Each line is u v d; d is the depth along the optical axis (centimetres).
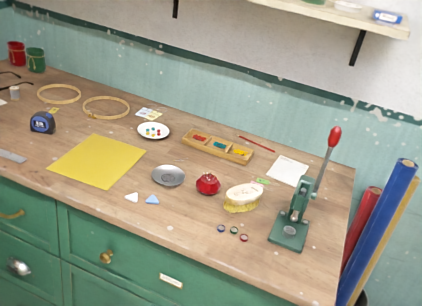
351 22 94.3
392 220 127.5
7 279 139.0
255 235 101.4
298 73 131.2
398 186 115.1
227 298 100.1
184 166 122.6
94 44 157.4
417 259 145.4
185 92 151.3
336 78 127.2
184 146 132.6
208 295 102.4
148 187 111.1
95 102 149.3
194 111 153.6
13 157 112.8
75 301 129.5
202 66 143.5
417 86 119.1
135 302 115.2
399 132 127.2
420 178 131.4
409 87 120.1
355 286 138.8
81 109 143.0
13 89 138.4
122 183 110.7
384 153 132.2
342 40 121.3
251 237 100.5
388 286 155.7
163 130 137.5
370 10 107.6
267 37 129.8
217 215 105.6
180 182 112.8
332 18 95.5
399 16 93.4
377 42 117.8
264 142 143.6
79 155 118.5
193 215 104.1
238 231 101.7
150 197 106.7
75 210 106.5
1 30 163.4
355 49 120.5
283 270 92.8
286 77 133.4
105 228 106.2
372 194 126.8
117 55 155.6
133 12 144.4
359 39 116.6
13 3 163.7
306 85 132.0
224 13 131.6
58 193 103.4
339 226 109.8
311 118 136.5
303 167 132.7
